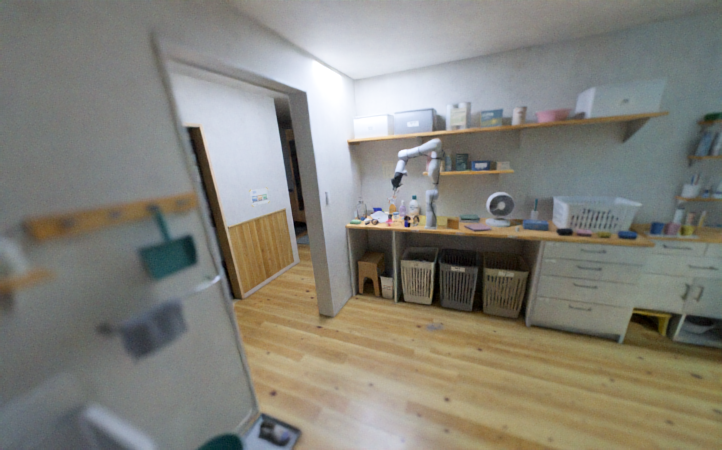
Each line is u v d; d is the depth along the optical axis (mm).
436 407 1495
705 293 1726
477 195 2405
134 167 897
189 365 1124
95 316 824
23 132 670
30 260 693
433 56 2018
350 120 2488
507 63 2016
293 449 1323
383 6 1291
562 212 1933
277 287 3015
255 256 2927
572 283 1866
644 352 1792
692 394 1481
